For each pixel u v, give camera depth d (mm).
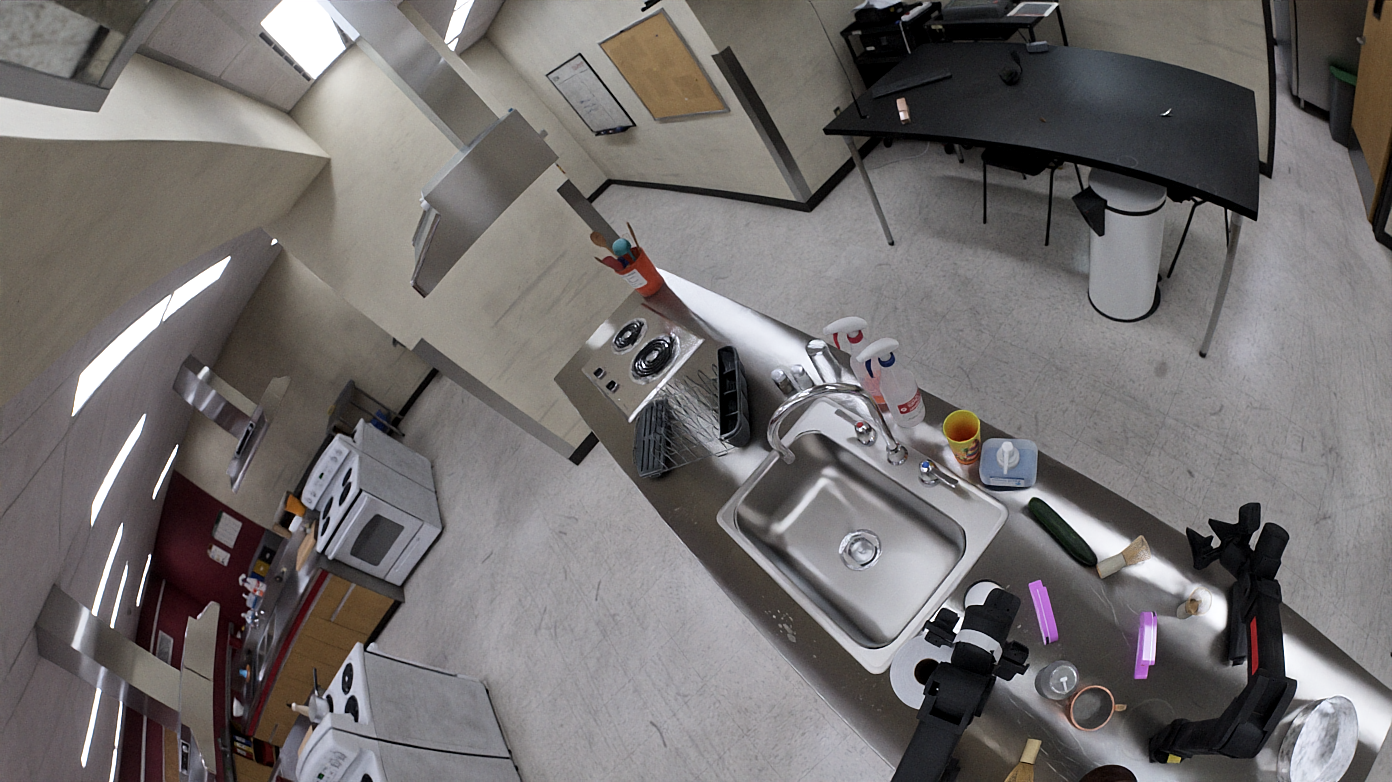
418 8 1764
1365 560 549
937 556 1127
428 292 1011
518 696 2403
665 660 2120
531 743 2175
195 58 409
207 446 4119
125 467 1370
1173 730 436
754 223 3801
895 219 2979
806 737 1623
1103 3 1677
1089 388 1770
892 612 1109
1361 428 760
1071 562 797
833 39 2918
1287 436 1090
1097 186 1461
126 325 838
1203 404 1420
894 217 2995
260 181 917
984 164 2316
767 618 1078
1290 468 1033
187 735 634
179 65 359
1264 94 1117
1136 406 1608
